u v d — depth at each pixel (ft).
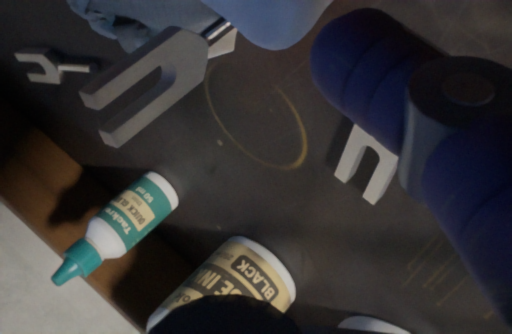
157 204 1.728
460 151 0.349
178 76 0.964
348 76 0.419
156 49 0.928
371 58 0.408
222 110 1.378
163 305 1.558
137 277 1.949
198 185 1.657
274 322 0.278
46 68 1.747
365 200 1.244
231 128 1.397
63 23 1.606
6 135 2.113
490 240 0.321
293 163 1.325
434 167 0.360
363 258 1.368
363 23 0.426
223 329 0.277
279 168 1.370
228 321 0.280
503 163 0.333
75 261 1.632
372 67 0.406
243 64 1.236
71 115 1.917
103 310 1.955
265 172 1.415
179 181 1.714
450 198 0.347
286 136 1.285
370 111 0.406
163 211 1.746
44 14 1.643
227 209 1.633
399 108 0.390
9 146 2.096
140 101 0.953
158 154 1.699
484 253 0.324
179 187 1.736
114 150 1.867
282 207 1.456
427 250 1.213
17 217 2.036
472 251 0.333
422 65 0.392
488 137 0.345
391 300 1.395
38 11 1.655
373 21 0.428
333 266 1.466
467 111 0.362
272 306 0.283
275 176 1.398
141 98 0.959
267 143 1.343
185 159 1.619
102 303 1.964
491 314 1.203
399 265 1.299
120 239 1.672
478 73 0.383
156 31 1.170
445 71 0.386
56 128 2.056
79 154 2.062
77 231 1.991
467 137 0.350
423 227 1.180
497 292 0.317
